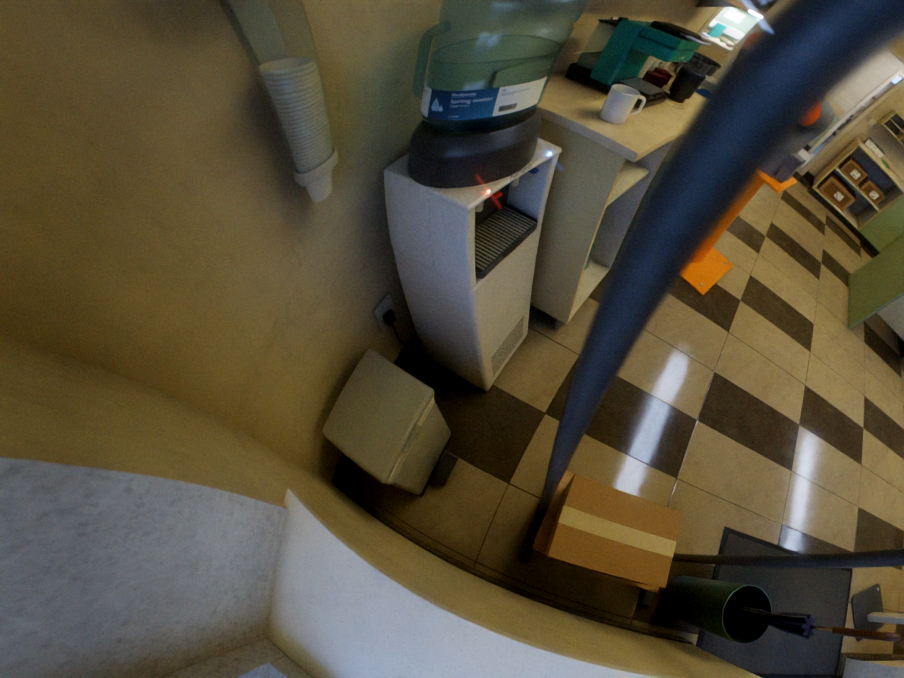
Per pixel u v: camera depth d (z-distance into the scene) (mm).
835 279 2899
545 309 1169
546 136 567
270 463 175
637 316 143
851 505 2015
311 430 390
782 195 2961
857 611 1766
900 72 2612
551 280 1028
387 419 548
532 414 1139
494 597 656
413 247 463
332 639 157
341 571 219
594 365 181
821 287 2678
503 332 913
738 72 55
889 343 3133
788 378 2030
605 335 156
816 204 3401
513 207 659
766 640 1388
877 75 2794
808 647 1500
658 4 524
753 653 1330
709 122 68
